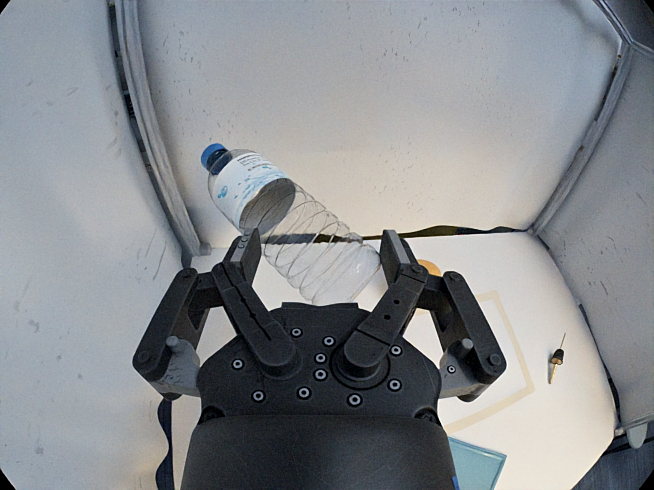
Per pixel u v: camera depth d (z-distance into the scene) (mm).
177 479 184
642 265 223
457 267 463
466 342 78
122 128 217
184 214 370
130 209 242
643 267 219
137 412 200
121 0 110
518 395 283
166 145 292
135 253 254
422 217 492
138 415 199
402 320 82
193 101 254
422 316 389
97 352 155
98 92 148
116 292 219
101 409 140
